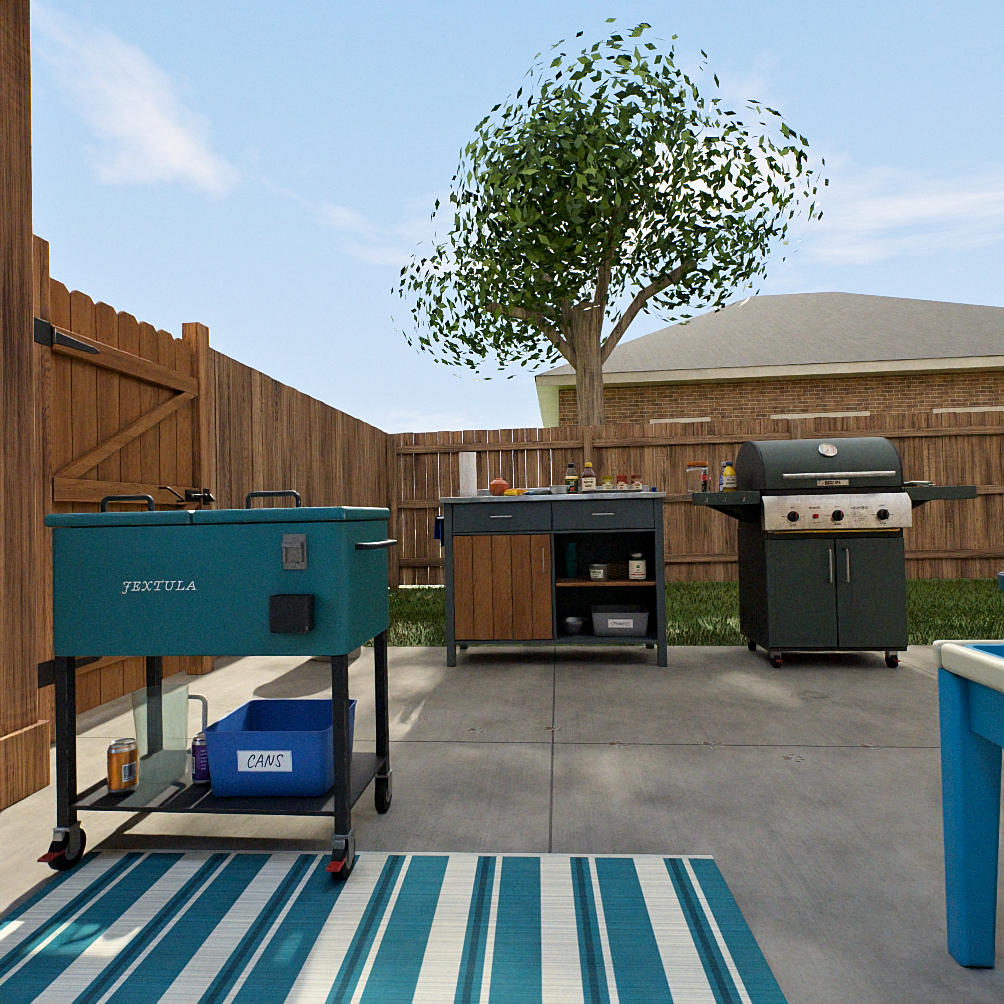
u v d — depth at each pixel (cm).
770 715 248.4
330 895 135.5
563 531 336.6
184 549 145.3
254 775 149.8
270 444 432.4
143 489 291.3
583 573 381.7
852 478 315.8
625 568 351.3
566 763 205.3
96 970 114.4
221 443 368.9
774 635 318.0
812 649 317.6
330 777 153.1
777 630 317.7
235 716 166.1
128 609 146.5
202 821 171.3
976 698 108.6
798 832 158.1
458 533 342.1
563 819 167.6
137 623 146.2
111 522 146.8
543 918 126.1
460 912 128.7
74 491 249.7
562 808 173.9
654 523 332.4
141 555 146.4
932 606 495.9
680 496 356.5
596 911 128.0
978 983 106.8
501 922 125.2
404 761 210.2
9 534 187.8
